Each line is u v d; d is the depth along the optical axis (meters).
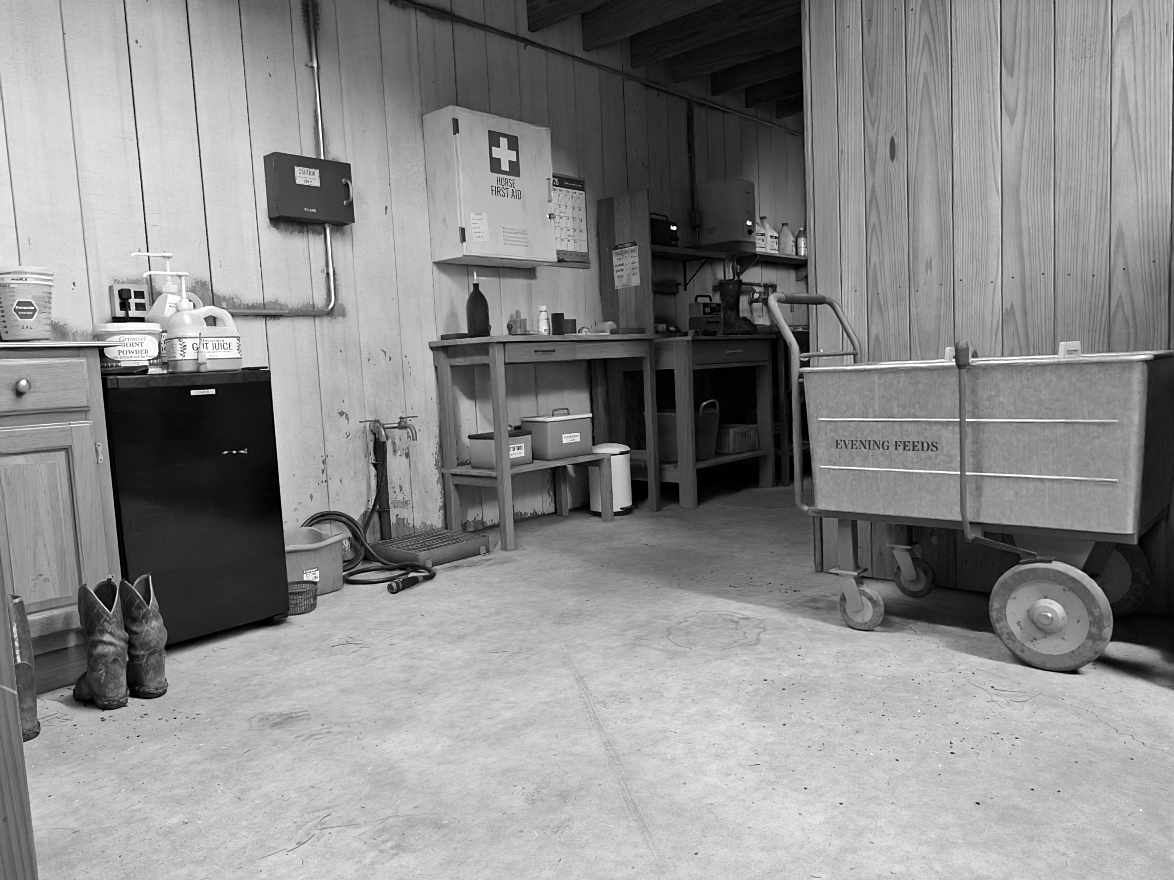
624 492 4.326
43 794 1.646
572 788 1.567
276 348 3.287
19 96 2.643
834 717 1.815
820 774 1.573
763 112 5.875
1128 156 2.290
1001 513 2.053
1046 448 1.967
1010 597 2.050
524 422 4.088
